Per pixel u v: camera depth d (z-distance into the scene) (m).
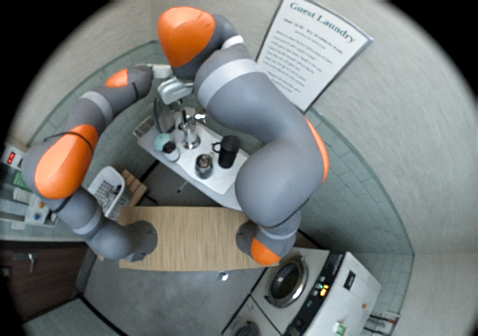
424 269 0.542
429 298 0.384
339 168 0.685
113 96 0.194
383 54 0.132
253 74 0.152
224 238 0.928
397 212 0.596
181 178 1.574
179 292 1.373
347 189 0.770
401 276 0.718
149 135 0.711
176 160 0.731
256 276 1.648
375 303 0.801
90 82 0.243
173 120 0.687
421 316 0.366
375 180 0.571
